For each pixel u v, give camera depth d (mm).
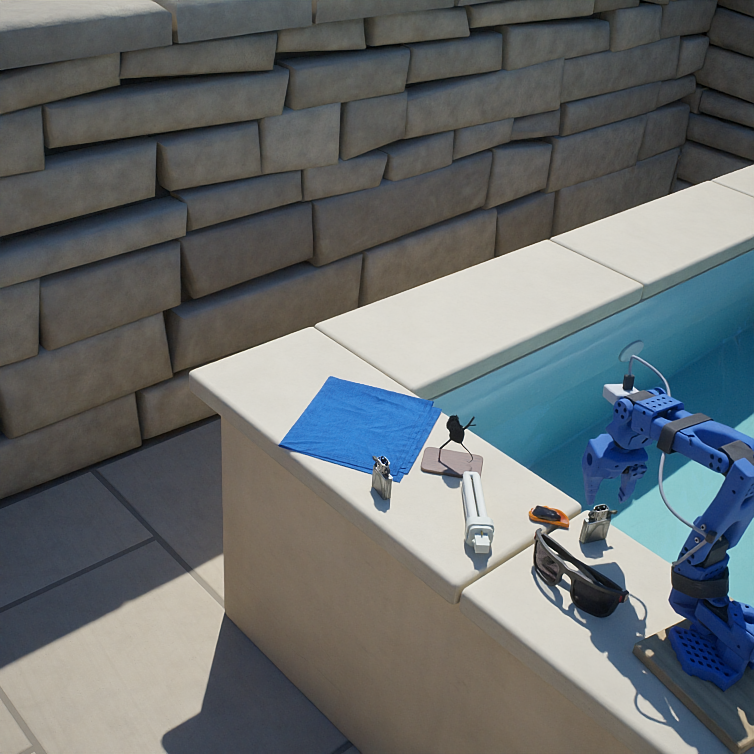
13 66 1599
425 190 2454
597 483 1178
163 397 2175
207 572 1888
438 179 2469
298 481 1440
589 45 2649
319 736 1593
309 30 2001
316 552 1467
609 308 1845
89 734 1563
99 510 2014
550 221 2898
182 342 2144
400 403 1486
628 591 1126
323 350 1608
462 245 2654
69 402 2003
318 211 2246
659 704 1049
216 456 2192
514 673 1196
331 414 1451
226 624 1782
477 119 2472
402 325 1697
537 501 1323
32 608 1777
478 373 1638
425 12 2187
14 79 1625
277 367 1555
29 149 1702
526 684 1185
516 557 1229
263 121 2032
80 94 1733
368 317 1712
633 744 1030
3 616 1756
